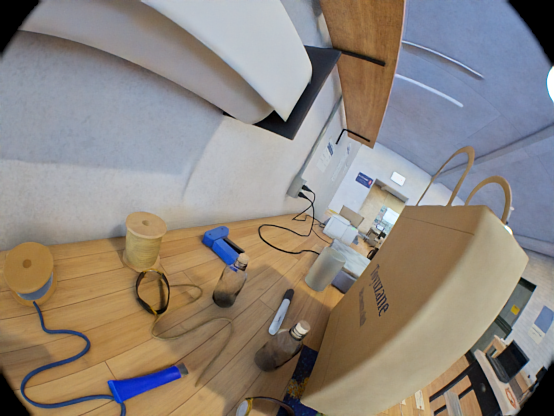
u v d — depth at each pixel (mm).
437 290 95
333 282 505
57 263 119
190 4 57
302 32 312
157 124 224
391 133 2786
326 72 229
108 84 122
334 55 219
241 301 294
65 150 114
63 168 120
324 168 1237
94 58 82
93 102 118
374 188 8257
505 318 1060
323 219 4266
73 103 94
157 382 97
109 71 111
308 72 218
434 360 84
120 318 142
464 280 81
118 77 128
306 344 257
